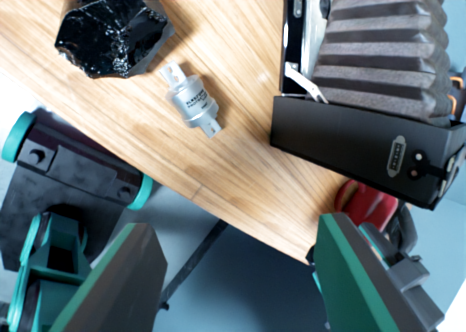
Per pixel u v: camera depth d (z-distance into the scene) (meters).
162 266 0.069
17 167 0.646
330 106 0.174
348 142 0.166
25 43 0.109
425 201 0.121
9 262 0.692
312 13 0.213
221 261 1.274
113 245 0.057
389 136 0.137
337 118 0.170
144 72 0.148
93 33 0.108
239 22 0.184
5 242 0.670
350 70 0.170
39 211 0.725
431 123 0.128
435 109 0.129
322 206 0.352
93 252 0.893
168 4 0.149
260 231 0.284
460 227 0.658
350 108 0.160
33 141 0.628
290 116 0.212
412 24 0.122
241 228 0.264
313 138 0.194
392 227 0.502
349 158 0.167
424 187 0.121
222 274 1.218
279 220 0.299
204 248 1.398
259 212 0.272
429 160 0.116
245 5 0.182
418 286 0.171
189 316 1.171
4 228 0.659
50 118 0.798
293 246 0.342
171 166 0.193
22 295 0.355
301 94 0.241
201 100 0.160
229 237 1.340
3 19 0.097
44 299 0.372
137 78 0.156
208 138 0.204
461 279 0.574
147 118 0.170
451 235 0.667
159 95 0.169
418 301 0.150
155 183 1.151
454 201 0.714
